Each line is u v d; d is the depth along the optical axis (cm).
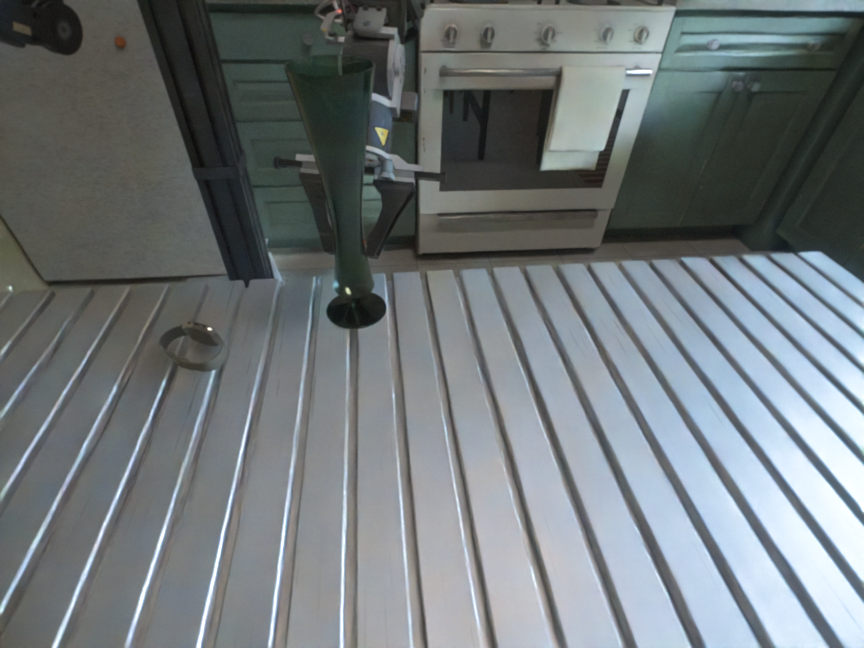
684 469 38.0
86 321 50.0
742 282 58.1
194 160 63.6
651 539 34.0
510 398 43.3
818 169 171.6
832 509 35.7
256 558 32.1
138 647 29.0
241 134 152.0
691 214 189.9
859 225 157.7
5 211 148.3
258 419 42.3
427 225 175.7
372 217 177.1
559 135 148.6
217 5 130.2
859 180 157.1
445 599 30.4
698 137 168.8
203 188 66.3
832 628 29.6
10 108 129.1
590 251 197.9
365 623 29.3
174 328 46.3
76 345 47.2
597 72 137.9
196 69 57.3
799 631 29.5
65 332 49.5
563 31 136.4
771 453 39.4
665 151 170.5
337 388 43.7
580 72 137.4
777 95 161.3
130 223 155.1
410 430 40.3
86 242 158.2
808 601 31.0
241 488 37.2
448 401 44.0
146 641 28.3
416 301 53.8
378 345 48.2
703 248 201.7
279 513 34.5
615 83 139.6
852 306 54.9
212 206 68.3
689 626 30.1
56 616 29.2
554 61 141.0
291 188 165.9
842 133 162.0
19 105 128.8
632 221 189.4
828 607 30.5
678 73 152.6
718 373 46.3
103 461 37.4
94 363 45.4
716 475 37.7
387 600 30.3
